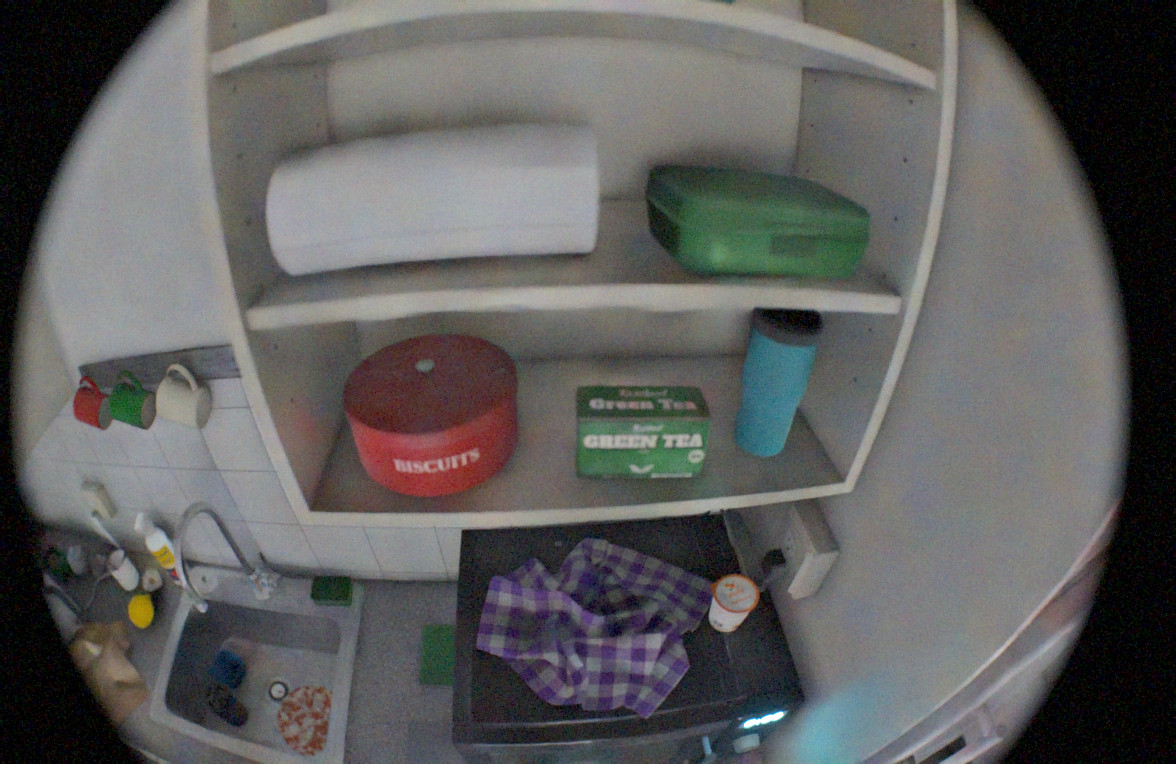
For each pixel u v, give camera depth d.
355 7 0.445
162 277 0.634
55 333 0.633
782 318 0.521
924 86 0.303
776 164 0.613
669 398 0.555
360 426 0.500
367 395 0.536
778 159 0.609
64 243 0.537
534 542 0.839
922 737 0.380
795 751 0.623
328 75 0.494
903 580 0.449
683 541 0.840
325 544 1.005
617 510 0.536
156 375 0.723
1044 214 0.232
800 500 0.665
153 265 0.618
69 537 0.977
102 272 0.597
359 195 0.370
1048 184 0.218
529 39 0.504
